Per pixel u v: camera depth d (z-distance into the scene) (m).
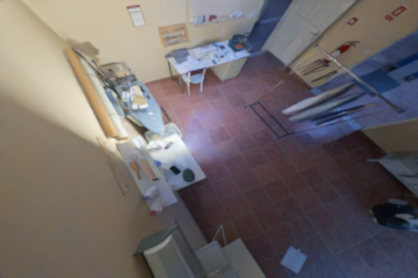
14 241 0.320
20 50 0.768
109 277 0.464
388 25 1.895
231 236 2.102
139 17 1.693
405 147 2.438
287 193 2.386
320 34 2.431
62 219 0.441
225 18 2.093
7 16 0.855
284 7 4.488
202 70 2.328
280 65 3.371
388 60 3.873
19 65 0.689
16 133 0.473
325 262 2.064
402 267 2.108
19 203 0.369
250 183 2.404
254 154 2.601
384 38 1.982
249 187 2.379
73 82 1.150
